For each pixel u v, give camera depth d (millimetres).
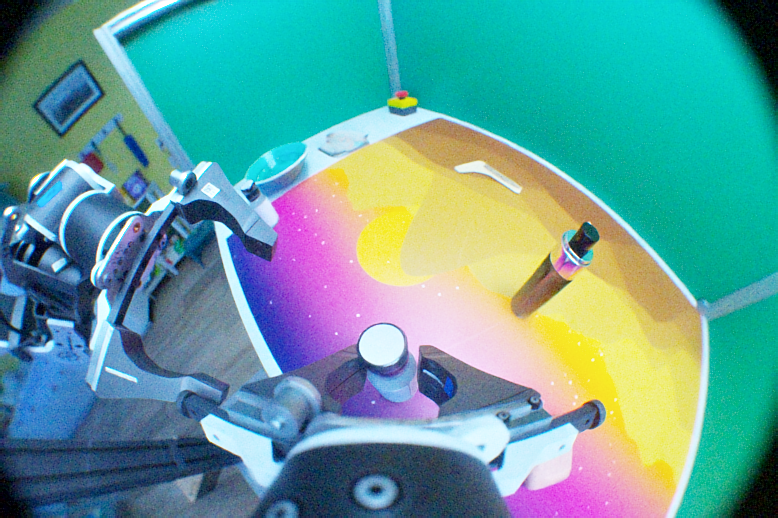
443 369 98
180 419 780
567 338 202
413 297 271
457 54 352
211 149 386
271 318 280
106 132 475
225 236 394
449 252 297
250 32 227
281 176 374
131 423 684
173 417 781
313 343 256
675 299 150
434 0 237
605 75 131
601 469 87
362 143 472
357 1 279
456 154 425
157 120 218
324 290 293
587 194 330
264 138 477
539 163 395
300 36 305
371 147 476
